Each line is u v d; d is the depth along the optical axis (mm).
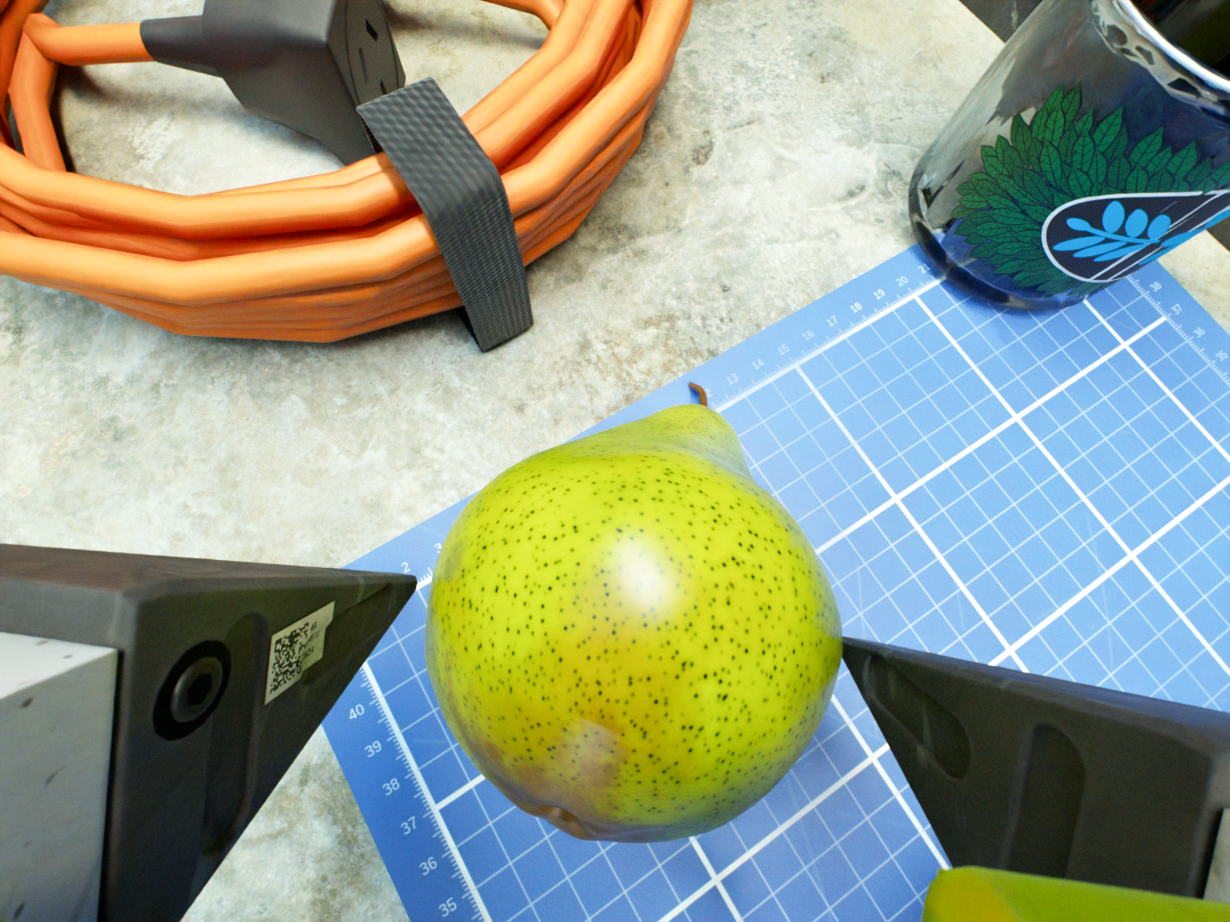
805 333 166
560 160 120
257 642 54
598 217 176
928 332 168
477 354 161
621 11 139
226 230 117
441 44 192
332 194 117
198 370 155
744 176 184
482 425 155
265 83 151
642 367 163
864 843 129
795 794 131
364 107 112
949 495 154
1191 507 157
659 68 129
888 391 162
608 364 163
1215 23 95
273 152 177
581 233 174
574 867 125
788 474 153
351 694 132
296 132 179
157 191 116
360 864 125
